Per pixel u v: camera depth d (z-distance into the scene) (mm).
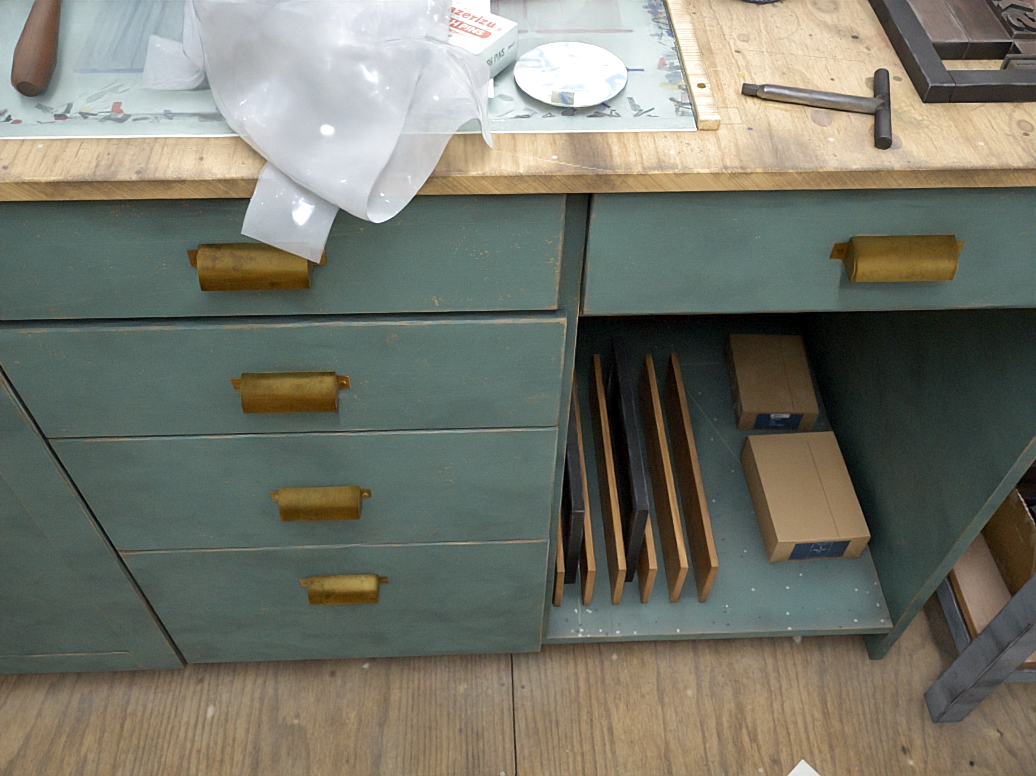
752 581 1318
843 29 747
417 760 1263
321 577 1068
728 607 1292
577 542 1222
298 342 766
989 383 1024
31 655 1194
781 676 1345
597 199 664
